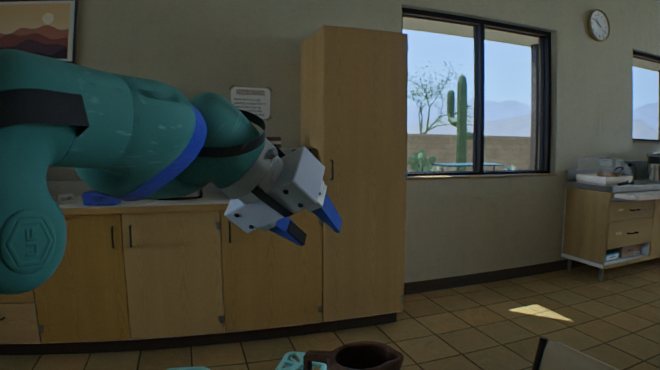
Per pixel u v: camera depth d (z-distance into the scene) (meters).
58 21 2.602
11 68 0.240
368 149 2.777
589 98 4.144
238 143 0.447
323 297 2.760
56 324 2.248
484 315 3.115
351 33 2.679
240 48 3.029
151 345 2.511
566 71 4.013
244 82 3.059
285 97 3.162
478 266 3.836
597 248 3.711
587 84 4.122
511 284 3.800
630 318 2.870
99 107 0.295
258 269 2.611
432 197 3.620
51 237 0.262
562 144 4.058
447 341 2.708
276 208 0.491
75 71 0.287
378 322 2.992
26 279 0.248
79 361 2.278
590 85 4.138
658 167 3.926
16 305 2.165
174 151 0.376
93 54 2.713
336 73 2.669
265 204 0.493
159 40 2.847
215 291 2.537
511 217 3.913
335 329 2.892
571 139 4.094
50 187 2.673
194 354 2.493
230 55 3.011
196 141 0.408
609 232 3.607
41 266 0.255
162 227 2.413
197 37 2.927
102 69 2.742
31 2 2.527
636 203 3.712
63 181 2.699
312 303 2.739
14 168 0.242
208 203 2.484
